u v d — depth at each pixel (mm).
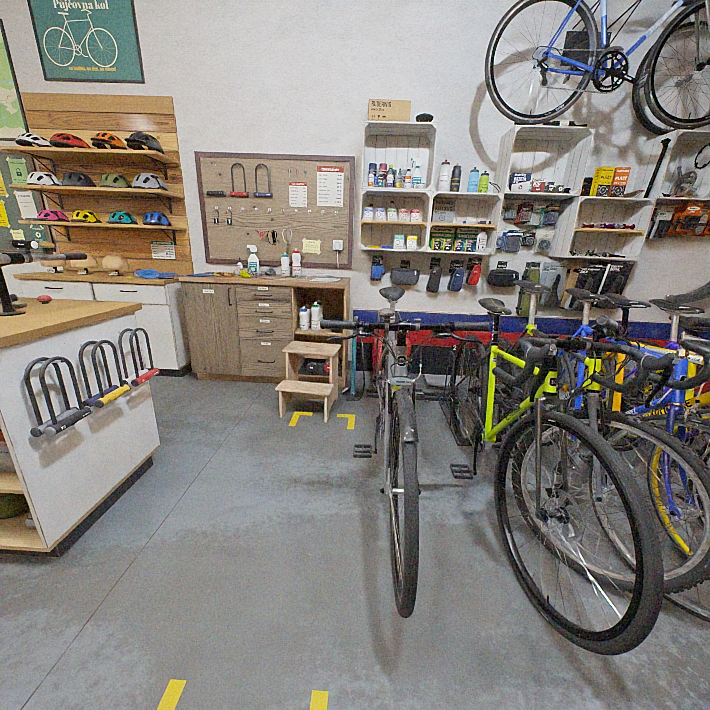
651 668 979
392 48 2416
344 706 873
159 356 2788
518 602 1149
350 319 3075
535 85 2450
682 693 925
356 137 2605
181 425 2158
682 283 2851
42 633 1007
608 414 1211
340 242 2800
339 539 1368
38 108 2617
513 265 2862
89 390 1254
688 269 2813
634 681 948
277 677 926
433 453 1967
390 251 2868
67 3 2403
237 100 2559
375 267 2804
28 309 1323
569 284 2782
